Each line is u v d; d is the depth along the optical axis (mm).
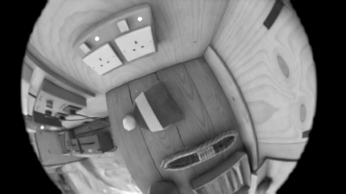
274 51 106
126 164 284
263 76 172
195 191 181
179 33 264
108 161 949
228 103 367
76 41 110
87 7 77
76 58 162
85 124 745
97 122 769
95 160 919
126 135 331
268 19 75
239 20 172
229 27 227
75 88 237
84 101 301
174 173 273
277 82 122
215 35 317
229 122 338
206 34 302
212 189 214
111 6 110
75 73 199
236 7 149
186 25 239
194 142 320
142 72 393
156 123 323
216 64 370
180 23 226
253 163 195
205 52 415
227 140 311
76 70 193
